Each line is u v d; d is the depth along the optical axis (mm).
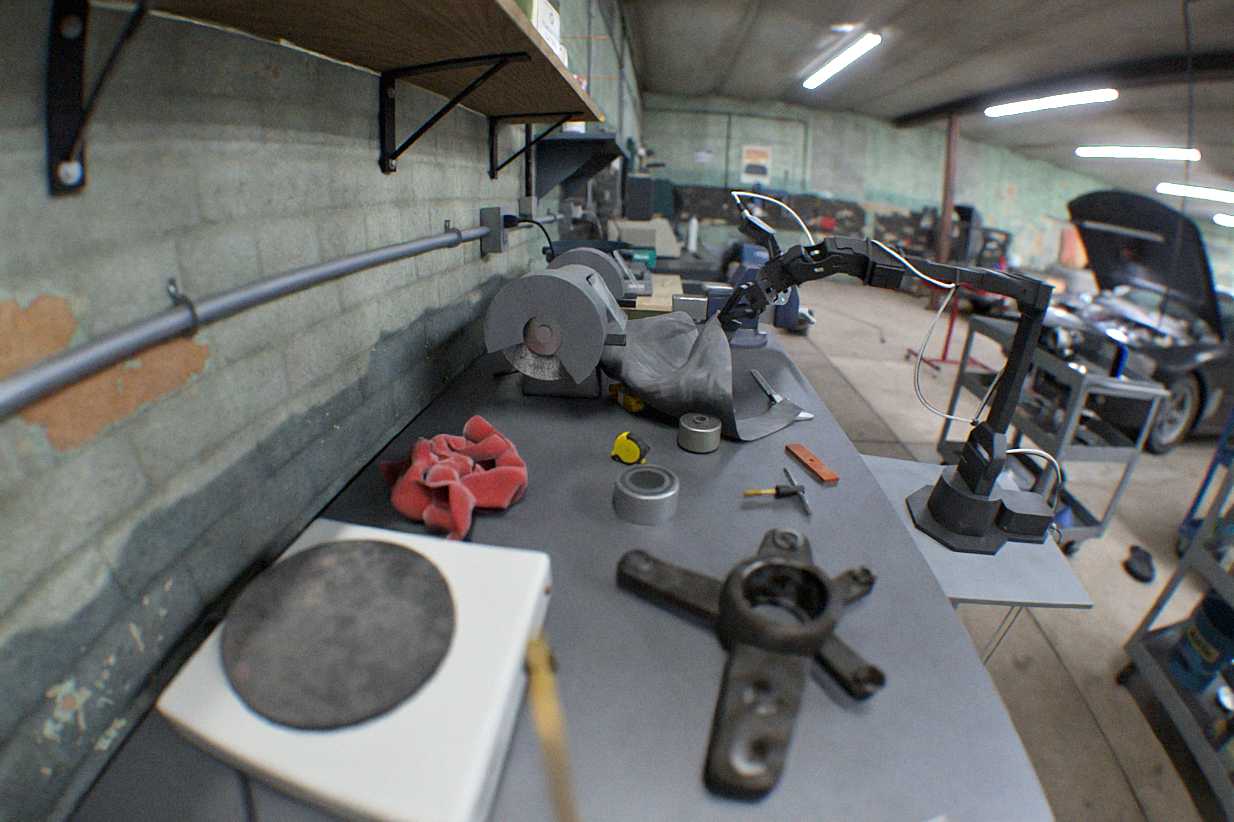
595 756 278
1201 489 1200
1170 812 430
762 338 1169
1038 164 6724
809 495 573
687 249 3080
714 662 354
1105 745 725
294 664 249
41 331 185
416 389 801
